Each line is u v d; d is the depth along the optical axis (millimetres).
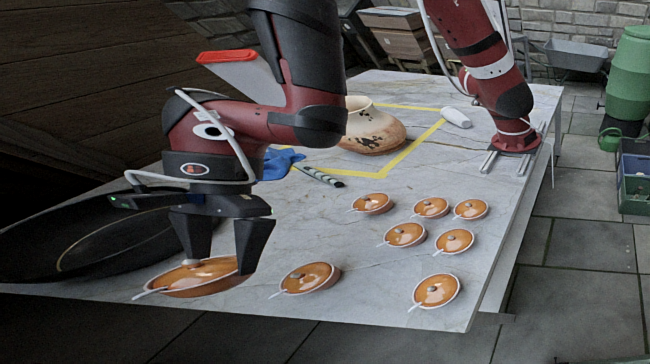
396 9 2457
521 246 1428
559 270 1333
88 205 593
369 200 671
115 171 795
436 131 1046
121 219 632
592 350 1068
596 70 2828
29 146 666
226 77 764
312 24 332
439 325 507
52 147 695
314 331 1050
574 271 1335
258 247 391
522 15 2762
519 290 1238
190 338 1004
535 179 1558
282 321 1069
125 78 800
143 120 844
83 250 568
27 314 1026
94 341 975
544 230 1523
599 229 1558
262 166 409
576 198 1748
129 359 942
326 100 375
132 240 593
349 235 648
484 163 866
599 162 2083
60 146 706
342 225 670
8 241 515
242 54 770
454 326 508
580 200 1736
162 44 860
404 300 539
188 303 506
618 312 1193
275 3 306
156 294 514
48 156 697
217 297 518
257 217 384
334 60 368
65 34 701
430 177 833
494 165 904
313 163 845
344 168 837
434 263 607
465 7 369
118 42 781
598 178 1927
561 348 1066
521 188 824
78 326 1007
